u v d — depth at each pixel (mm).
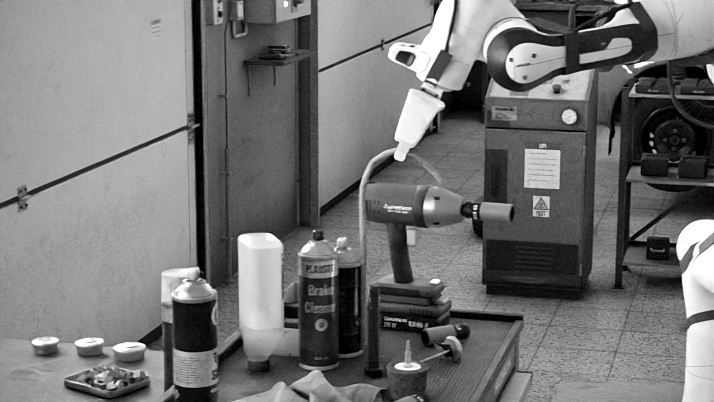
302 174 7966
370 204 2710
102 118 5375
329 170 8324
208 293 2238
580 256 6510
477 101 12018
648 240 6810
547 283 6571
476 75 11978
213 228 6735
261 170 7354
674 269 7130
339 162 8518
